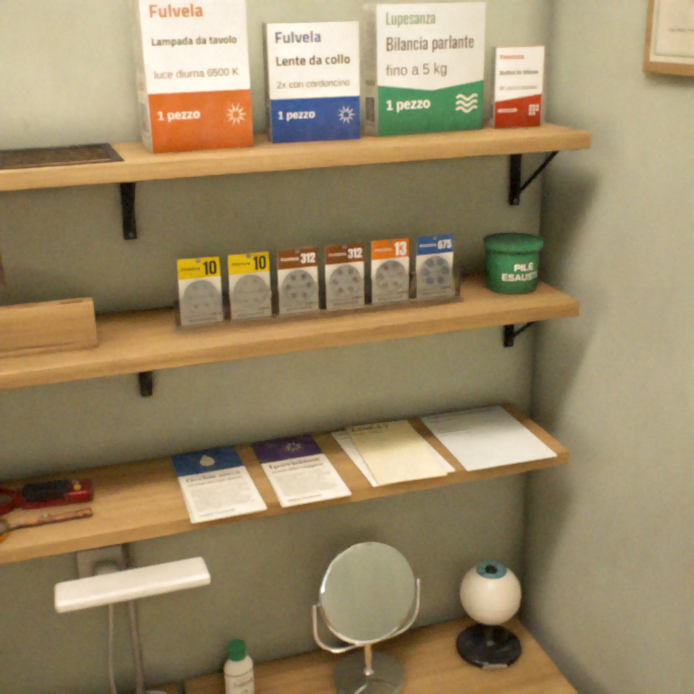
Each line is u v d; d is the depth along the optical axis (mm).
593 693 1532
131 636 1458
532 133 1264
